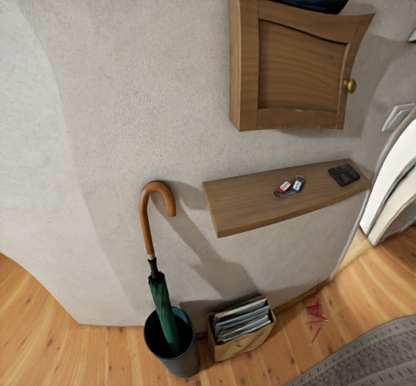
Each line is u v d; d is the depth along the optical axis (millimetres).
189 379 851
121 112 382
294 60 344
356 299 1037
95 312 942
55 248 648
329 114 421
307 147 542
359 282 1125
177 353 704
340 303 1053
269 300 1004
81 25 257
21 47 327
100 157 417
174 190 512
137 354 940
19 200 497
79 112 347
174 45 339
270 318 849
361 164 661
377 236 1277
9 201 490
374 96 493
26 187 483
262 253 743
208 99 416
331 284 1187
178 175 493
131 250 581
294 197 464
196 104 416
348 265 1260
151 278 570
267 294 953
